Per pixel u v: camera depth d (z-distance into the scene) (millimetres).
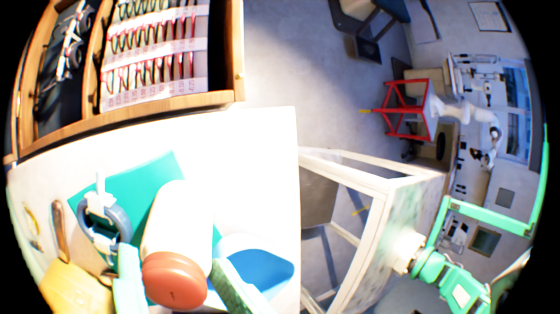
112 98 158
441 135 1313
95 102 149
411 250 398
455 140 1155
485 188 959
